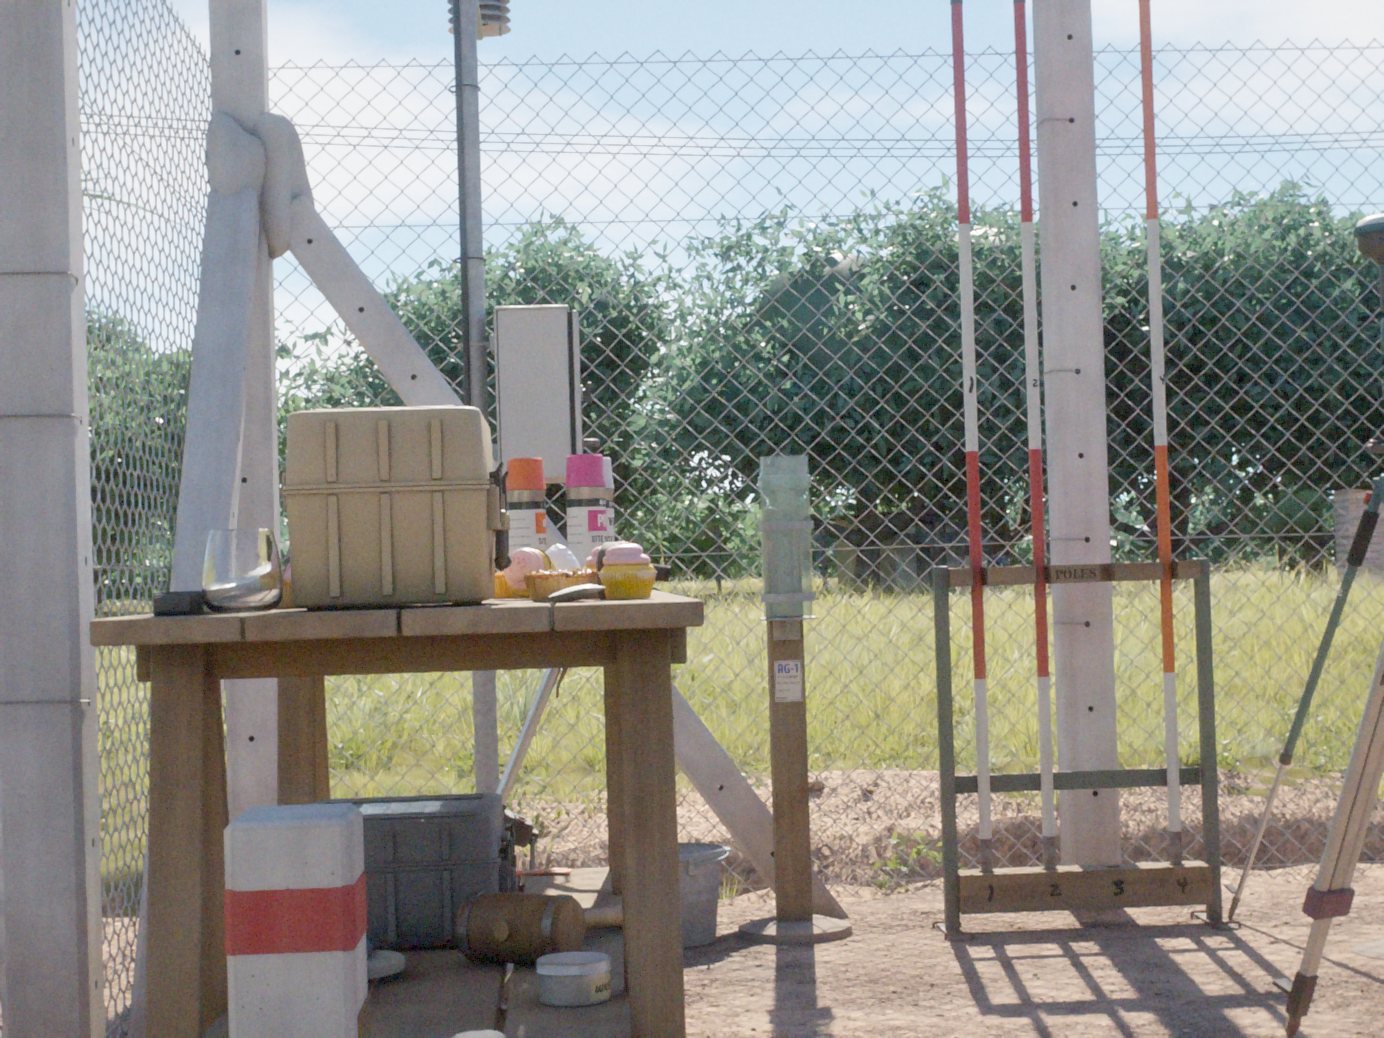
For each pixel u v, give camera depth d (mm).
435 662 2610
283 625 2395
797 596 4949
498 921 2960
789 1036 3991
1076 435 5347
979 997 4285
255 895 2078
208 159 5213
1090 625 5336
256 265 5252
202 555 4560
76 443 3177
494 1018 2643
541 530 3847
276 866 2081
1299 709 4894
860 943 4941
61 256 3163
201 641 2395
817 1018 4142
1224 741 8014
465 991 2815
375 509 2468
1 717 3139
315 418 2470
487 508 2503
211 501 4639
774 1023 4109
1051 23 5374
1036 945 4844
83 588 3191
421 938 3130
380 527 2466
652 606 2416
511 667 2615
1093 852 5320
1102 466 5347
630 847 2547
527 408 4562
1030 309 5080
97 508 44437
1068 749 5332
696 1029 4077
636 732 2579
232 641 2398
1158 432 5089
